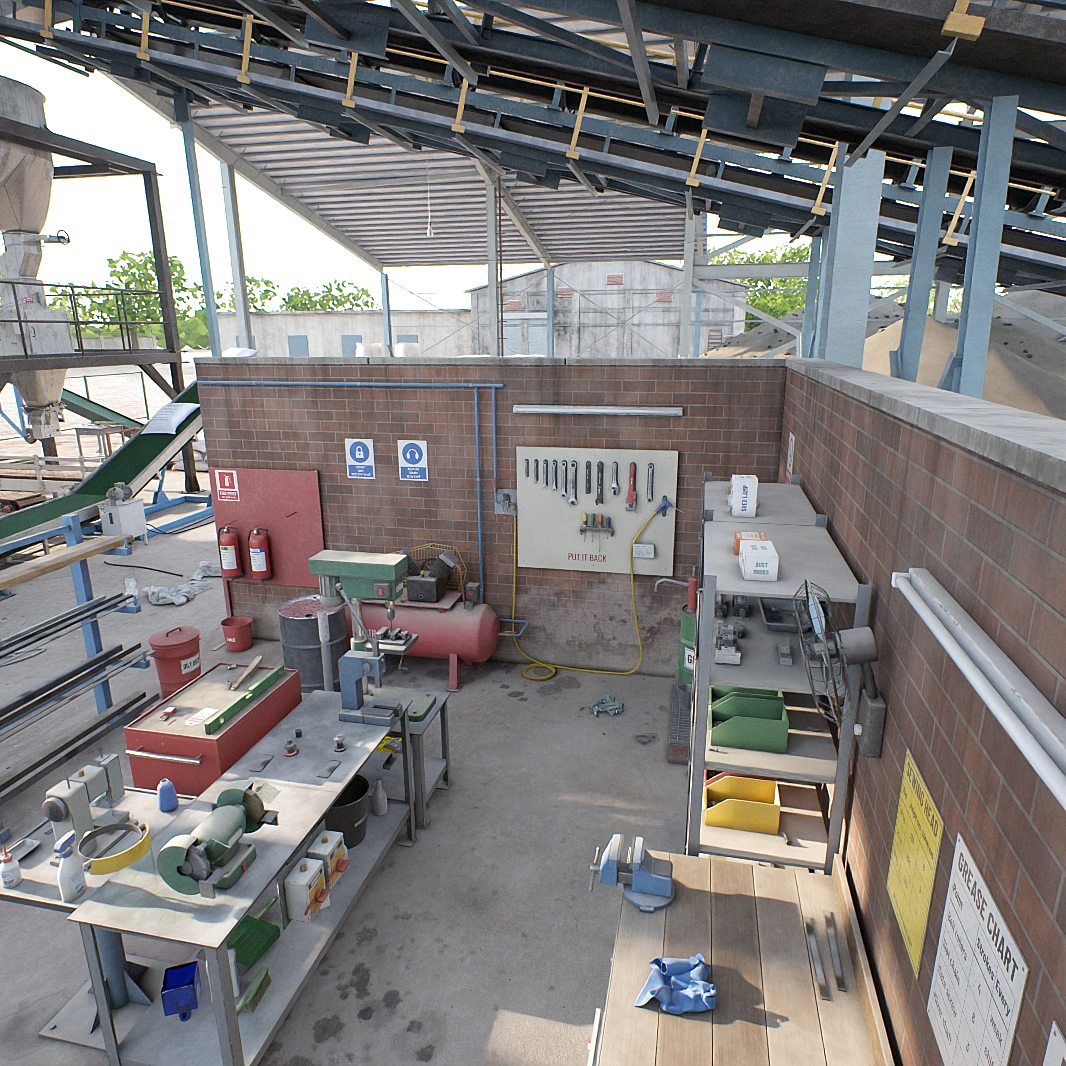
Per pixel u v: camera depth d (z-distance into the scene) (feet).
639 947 7.188
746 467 17.149
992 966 4.227
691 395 16.984
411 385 18.172
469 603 18.007
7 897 8.226
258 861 8.574
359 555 12.941
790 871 8.184
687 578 18.172
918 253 14.087
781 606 9.941
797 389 14.347
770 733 8.438
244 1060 8.277
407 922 11.138
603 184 29.506
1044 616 3.859
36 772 14.998
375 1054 9.107
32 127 30.162
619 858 7.667
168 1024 8.713
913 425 6.416
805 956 7.074
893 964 6.144
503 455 18.352
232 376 19.386
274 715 11.662
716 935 7.325
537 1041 9.262
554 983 10.083
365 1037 9.327
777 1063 6.045
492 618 18.280
